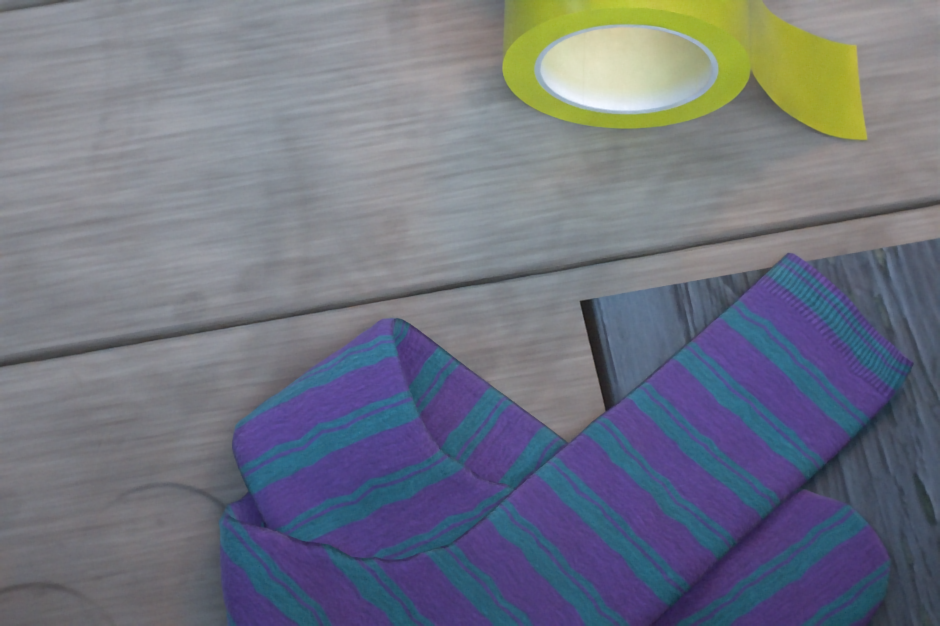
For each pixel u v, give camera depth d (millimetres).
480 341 860
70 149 887
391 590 803
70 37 906
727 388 848
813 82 897
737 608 814
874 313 868
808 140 896
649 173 889
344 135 892
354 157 889
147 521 830
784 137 897
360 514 815
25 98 895
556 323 864
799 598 817
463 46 909
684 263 875
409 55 906
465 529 816
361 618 801
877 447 847
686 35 828
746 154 893
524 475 833
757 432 841
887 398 847
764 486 828
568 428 848
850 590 819
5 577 821
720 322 858
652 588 807
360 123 894
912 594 826
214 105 896
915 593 826
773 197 887
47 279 866
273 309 863
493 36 911
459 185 885
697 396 847
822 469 843
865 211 886
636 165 890
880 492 841
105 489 834
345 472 813
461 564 805
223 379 852
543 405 851
